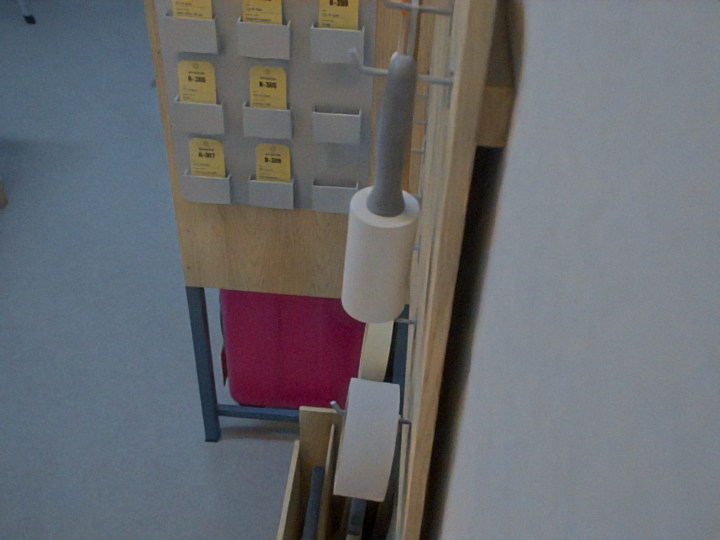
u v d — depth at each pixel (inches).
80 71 157.11
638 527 7.65
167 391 98.46
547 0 15.62
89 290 111.35
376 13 59.01
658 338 7.47
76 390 98.19
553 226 12.97
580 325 10.56
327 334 84.50
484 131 19.92
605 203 9.80
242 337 85.90
